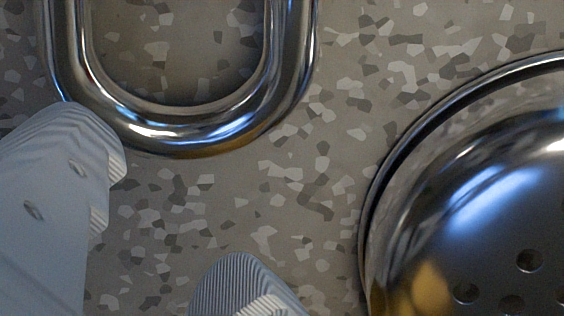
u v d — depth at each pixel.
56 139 0.106
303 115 0.230
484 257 0.220
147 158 0.234
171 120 0.214
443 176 0.218
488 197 0.216
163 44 0.223
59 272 0.093
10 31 0.221
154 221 0.241
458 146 0.217
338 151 0.234
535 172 0.213
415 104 0.229
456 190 0.217
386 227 0.226
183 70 0.225
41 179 0.100
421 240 0.221
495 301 0.223
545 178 0.213
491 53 0.224
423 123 0.228
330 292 0.250
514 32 0.222
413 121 0.231
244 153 0.234
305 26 0.202
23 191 0.096
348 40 0.222
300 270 0.247
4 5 0.219
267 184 0.237
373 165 0.235
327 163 0.235
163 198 0.239
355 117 0.230
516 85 0.219
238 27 0.221
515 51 0.224
